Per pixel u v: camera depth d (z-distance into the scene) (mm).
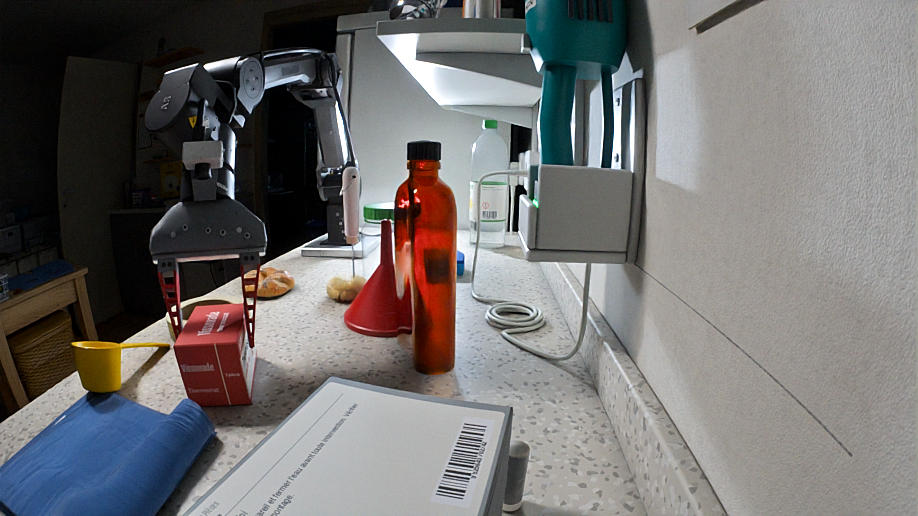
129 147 2296
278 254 4431
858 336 75
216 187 306
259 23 2129
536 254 303
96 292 1998
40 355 733
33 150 1890
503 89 738
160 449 171
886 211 64
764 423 120
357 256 793
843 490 59
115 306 2216
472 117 1099
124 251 2137
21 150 1706
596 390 333
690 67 197
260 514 87
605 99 313
